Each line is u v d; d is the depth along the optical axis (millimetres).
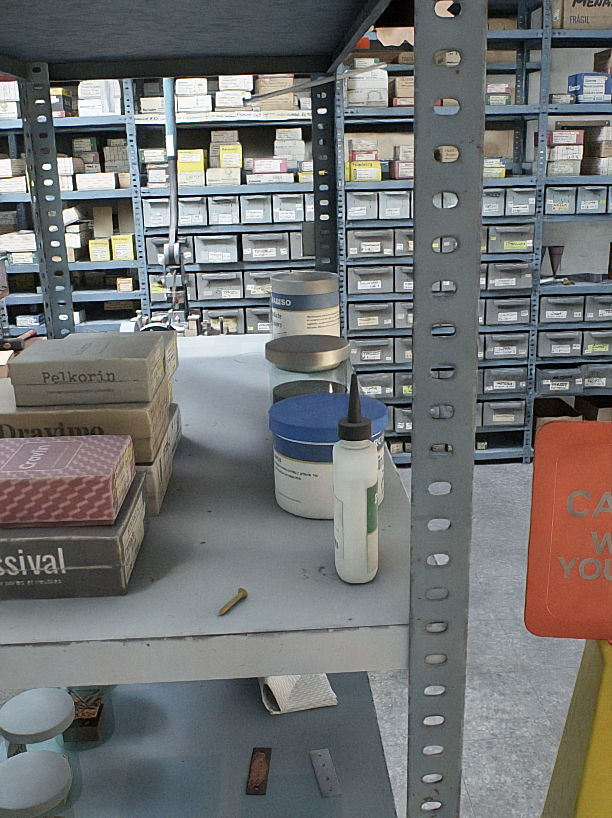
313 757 999
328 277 1215
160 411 752
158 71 1299
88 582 576
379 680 2518
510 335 3995
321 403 731
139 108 3983
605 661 858
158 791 953
